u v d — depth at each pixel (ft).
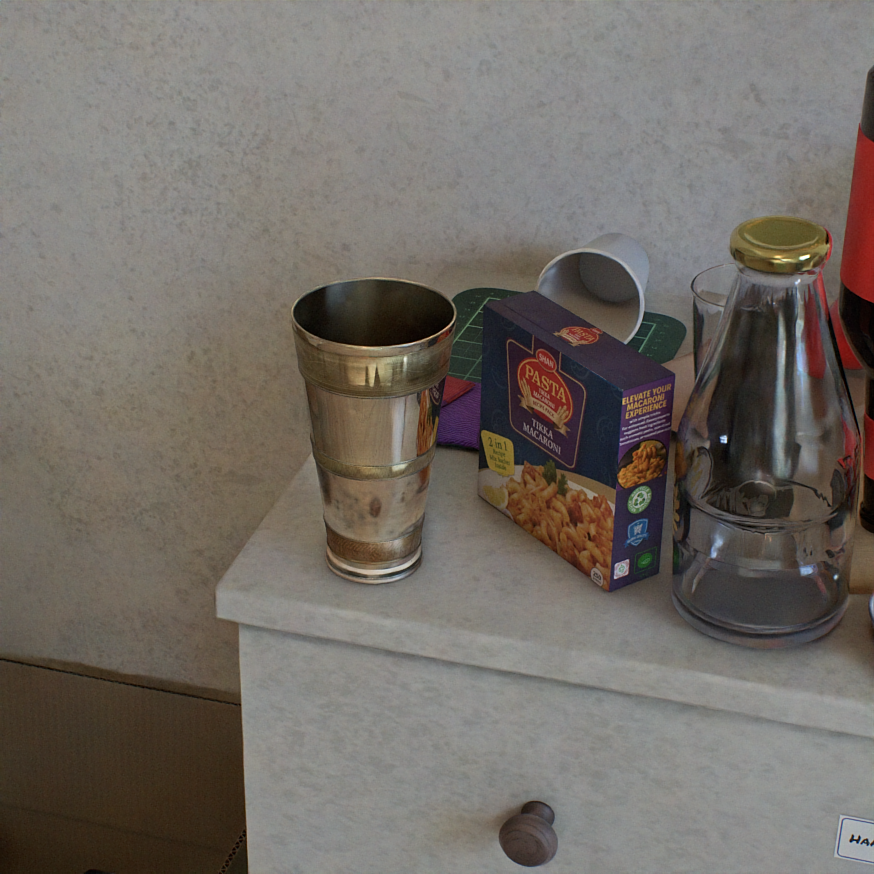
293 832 3.818
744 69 4.468
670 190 4.659
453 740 3.593
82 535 5.683
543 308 3.625
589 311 4.576
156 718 5.815
